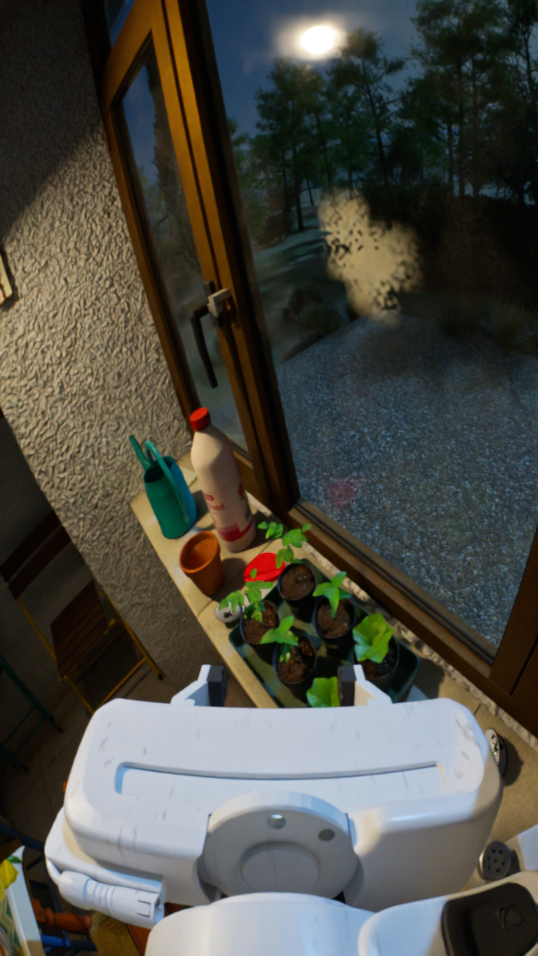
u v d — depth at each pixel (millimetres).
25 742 1410
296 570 647
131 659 1807
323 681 487
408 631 639
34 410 675
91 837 95
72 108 387
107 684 1731
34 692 1556
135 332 809
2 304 496
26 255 499
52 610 1532
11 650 1382
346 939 63
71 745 1530
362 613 618
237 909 65
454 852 112
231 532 747
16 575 1316
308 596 608
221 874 114
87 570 1636
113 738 136
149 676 1730
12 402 619
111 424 863
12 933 414
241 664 628
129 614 1132
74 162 472
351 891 120
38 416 690
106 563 1000
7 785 1381
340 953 60
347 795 130
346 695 209
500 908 71
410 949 62
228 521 728
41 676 1572
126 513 999
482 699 541
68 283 614
